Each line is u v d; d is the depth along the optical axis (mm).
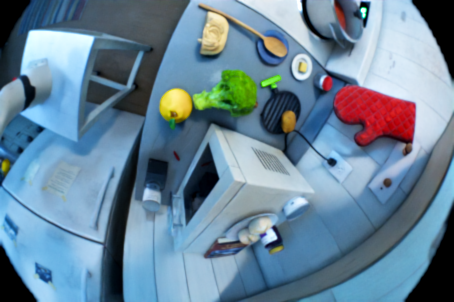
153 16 809
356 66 323
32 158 326
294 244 480
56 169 419
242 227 412
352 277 88
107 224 432
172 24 897
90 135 735
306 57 411
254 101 347
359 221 287
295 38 376
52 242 194
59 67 227
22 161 255
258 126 551
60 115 313
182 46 341
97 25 665
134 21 783
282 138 614
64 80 261
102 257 314
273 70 435
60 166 446
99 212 440
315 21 307
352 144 385
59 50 194
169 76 382
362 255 142
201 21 309
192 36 330
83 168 542
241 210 356
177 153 538
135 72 889
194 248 469
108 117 982
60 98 284
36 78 156
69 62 238
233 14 310
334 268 214
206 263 523
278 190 343
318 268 337
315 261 363
